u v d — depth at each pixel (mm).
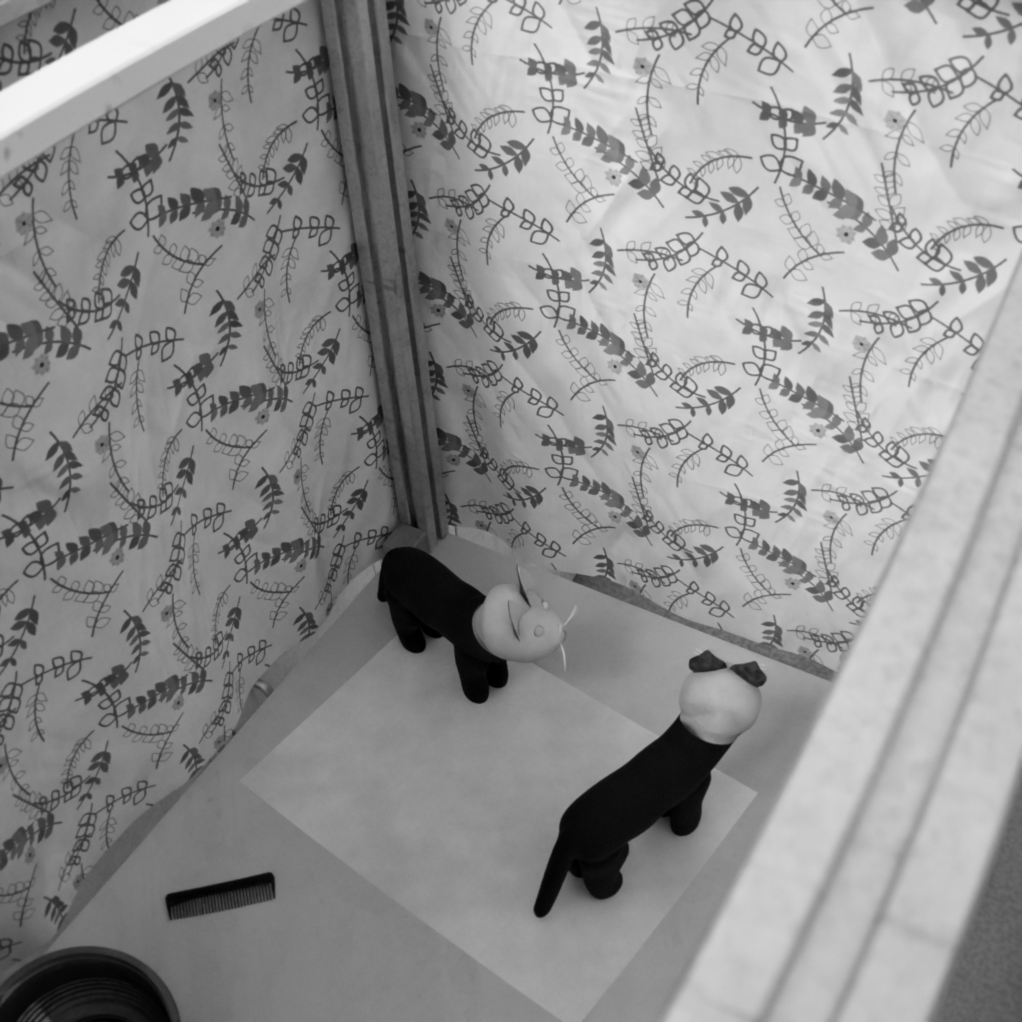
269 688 1378
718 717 986
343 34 958
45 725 965
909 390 934
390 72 993
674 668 1223
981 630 236
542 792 1123
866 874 198
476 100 981
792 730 1155
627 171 953
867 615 231
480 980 983
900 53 764
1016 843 1897
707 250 964
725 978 177
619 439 1165
